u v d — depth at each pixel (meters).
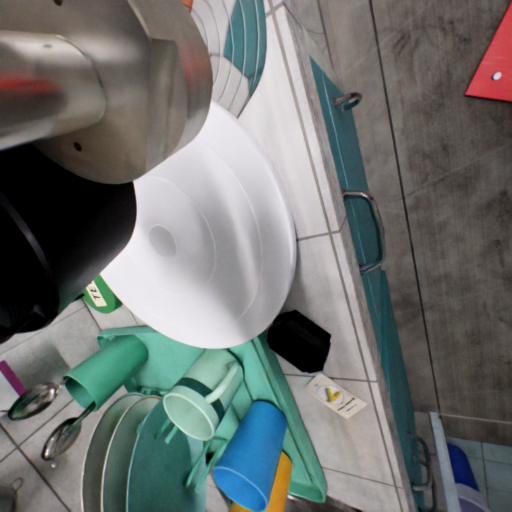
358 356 0.310
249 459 0.320
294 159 0.251
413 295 1.033
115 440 0.402
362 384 0.324
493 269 0.885
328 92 0.429
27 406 0.372
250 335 0.265
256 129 0.255
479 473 1.233
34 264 0.062
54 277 0.066
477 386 1.070
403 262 0.999
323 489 0.408
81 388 0.455
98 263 0.085
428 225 0.915
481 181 0.807
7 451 0.413
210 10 0.228
